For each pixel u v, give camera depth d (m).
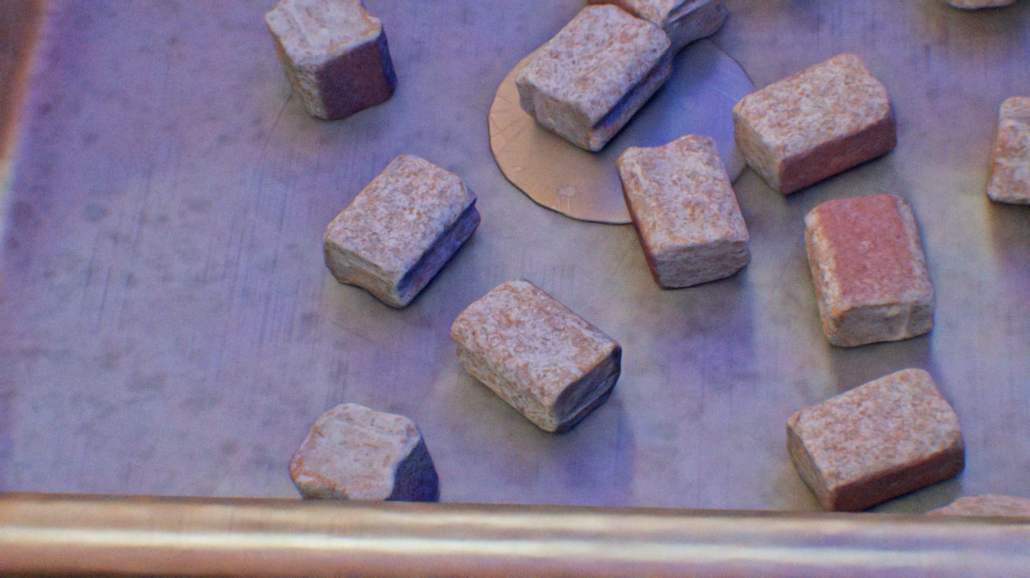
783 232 0.480
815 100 0.472
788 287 0.473
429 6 0.521
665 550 0.275
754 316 0.470
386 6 0.522
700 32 0.504
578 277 0.478
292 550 0.280
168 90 0.515
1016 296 0.467
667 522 0.277
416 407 0.465
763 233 0.480
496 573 0.278
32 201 0.501
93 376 0.476
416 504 0.285
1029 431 0.450
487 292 0.478
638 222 0.463
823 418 0.432
